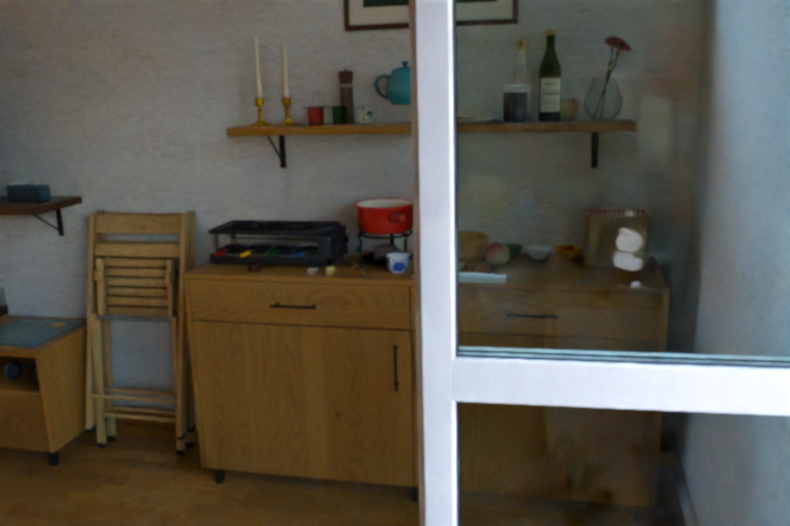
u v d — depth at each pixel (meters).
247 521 2.591
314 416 2.650
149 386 3.301
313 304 2.542
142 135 3.033
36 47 3.044
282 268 2.664
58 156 3.136
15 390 2.938
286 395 2.654
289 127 2.657
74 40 3.001
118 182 3.104
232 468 2.773
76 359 3.068
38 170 3.172
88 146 3.096
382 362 2.548
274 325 2.601
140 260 3.036
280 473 2.734
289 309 2.575
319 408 2.639
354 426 2.626
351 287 2.509
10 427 2.958
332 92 2.830
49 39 3.023
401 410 2.574
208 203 3.040
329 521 2.581
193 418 3.082
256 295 2.590
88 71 3.019
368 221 2.605
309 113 2.867
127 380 3.319
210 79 2.919
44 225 3.227
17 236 3.269
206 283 2.620
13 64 3.083
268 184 2.967
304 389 2.634
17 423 2.946
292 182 2.945
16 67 3.083
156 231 3.026
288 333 2.597
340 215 2.934
